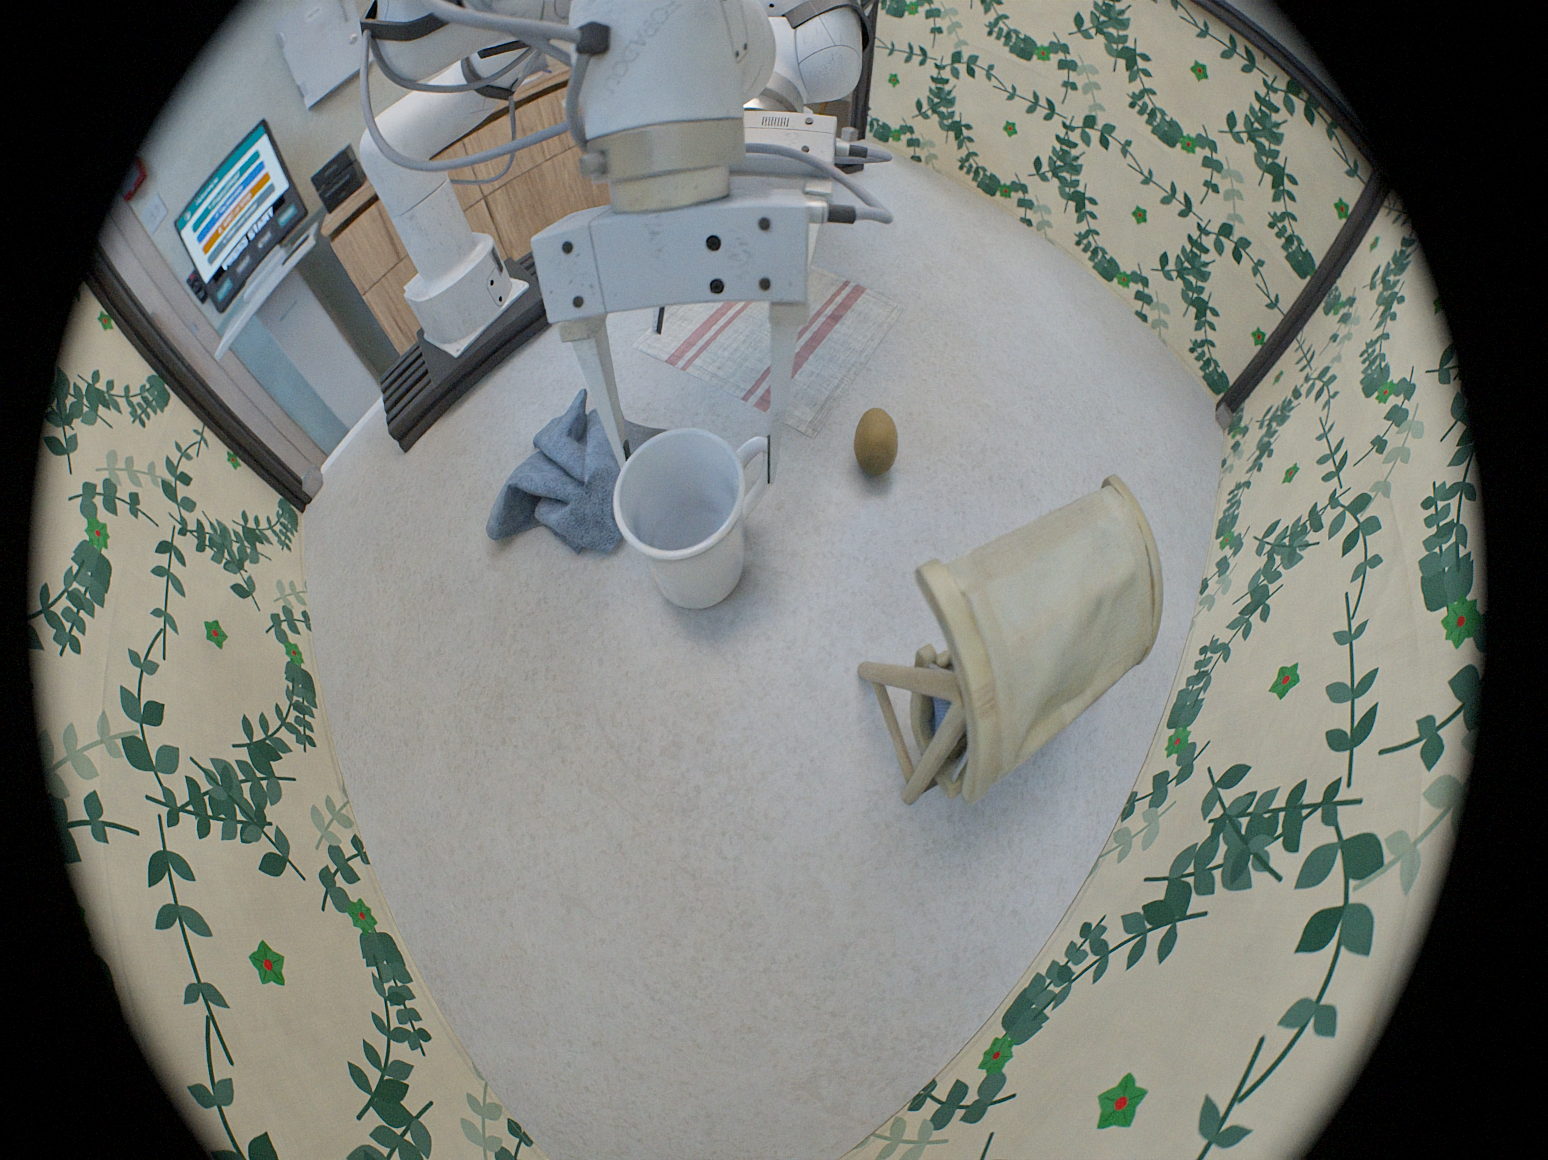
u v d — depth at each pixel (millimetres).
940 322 461
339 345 808
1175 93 190
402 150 213
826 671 328
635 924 268
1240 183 194
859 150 243
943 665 249
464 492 397
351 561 378
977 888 268
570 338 213
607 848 287
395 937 241
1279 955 59
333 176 475
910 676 226
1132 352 469
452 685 329
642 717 320
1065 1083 126
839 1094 217
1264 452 280
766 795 300
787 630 339
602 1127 203
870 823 290
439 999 232
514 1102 203
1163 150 275
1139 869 208
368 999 169
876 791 297
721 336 450
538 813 295
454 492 398
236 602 226
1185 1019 90
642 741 314
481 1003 236
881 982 249
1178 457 401
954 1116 167
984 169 570
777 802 298
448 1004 231
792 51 198
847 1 162
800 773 304
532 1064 220
